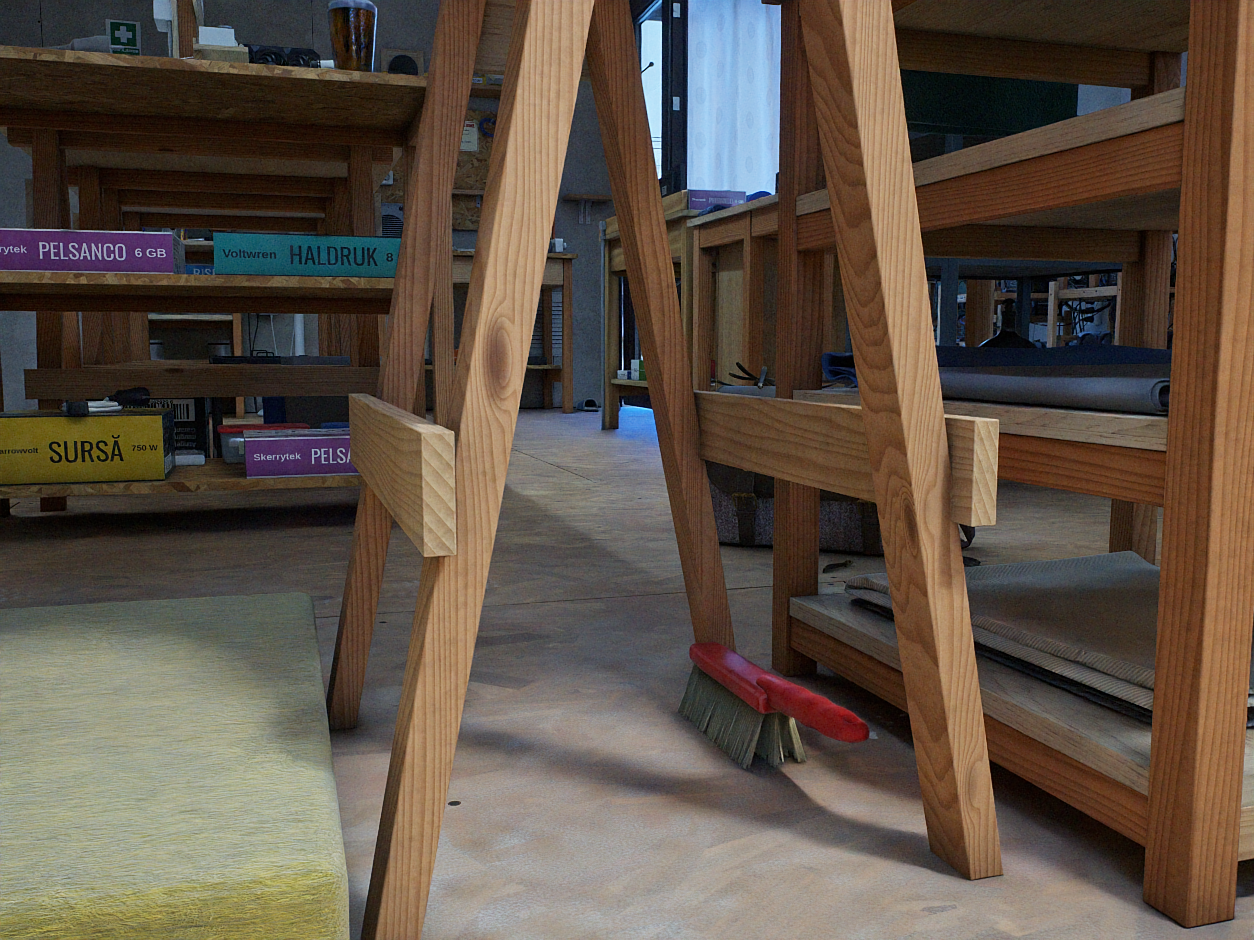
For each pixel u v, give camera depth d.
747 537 1.800
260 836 0.511
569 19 0.553
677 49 5.258
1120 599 1.001
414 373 0.938
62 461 1.836
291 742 0.633
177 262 1.912
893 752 0.898
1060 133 0.703
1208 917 0.628
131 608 0.959
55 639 0.856
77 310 2.158
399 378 0.935
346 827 0.757
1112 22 1.055
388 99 2.018
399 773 0.574
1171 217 1.064
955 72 1.114
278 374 2.359
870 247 0.622
